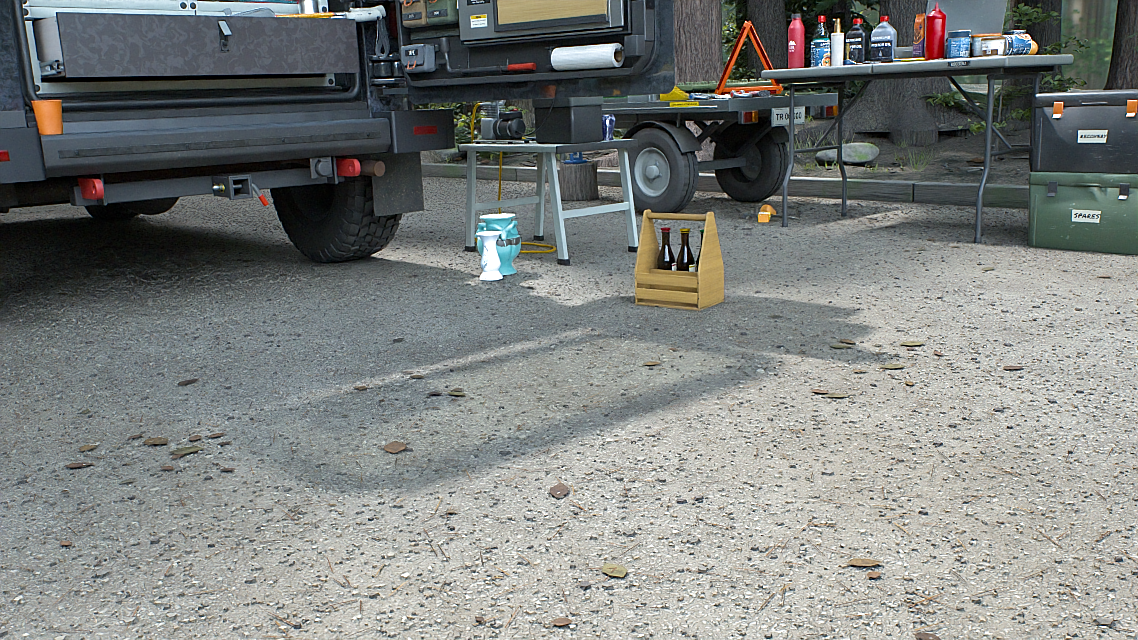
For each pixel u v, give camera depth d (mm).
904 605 1344
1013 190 5322
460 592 1429
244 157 3306
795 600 1368
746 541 1552
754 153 6152
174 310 3546
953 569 1437
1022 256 3888
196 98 3303
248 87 3534
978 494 1692
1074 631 1266
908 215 5236
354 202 4127
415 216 6148
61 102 3043
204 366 2742
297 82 3650
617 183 7510
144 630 1363
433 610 1382
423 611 1380
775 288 3489
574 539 1583
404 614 1375
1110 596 1341
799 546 1528
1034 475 1763
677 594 1397
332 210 4259
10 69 2935
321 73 3738
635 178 5698
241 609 1408
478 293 3614
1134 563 1435
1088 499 1655
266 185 3519
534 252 4501
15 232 6161
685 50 8893
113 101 3137
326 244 4339
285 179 3562
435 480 1854
